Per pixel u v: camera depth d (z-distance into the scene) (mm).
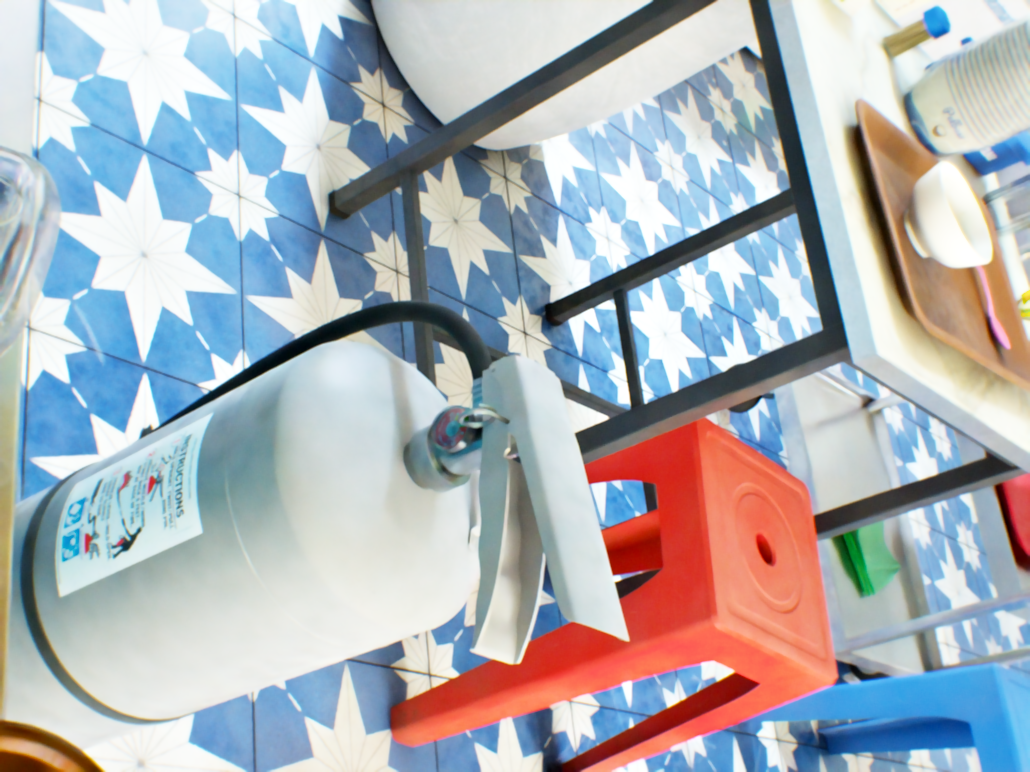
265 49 2012
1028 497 2526
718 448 1666
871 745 2543
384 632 901
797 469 2566
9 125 434
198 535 901
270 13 2052
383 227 2084
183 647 941
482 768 1831
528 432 836
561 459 836
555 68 1777
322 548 858
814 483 2598
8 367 402
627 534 2006
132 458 986
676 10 1680
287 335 1832
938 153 1723
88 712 1025
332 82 2113
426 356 1795
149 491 941
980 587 3553
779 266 3256
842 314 1374
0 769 225
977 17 3569
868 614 2580
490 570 824
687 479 1619
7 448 392
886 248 1468
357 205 1986
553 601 2086
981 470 1801
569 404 2318
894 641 2629
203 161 1823
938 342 1497
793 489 1793
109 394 1564
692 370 2715
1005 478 1796
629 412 1553
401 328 2033
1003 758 2087
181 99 1832
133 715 1026
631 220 2738
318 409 886
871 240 1442
